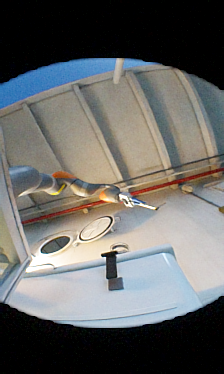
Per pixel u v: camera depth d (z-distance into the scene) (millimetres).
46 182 849
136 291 370
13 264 366
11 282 306
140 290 370
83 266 526
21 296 442
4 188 313
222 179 1892
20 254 366
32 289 471
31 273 553
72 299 394
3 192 309
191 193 1866
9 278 315
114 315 308
